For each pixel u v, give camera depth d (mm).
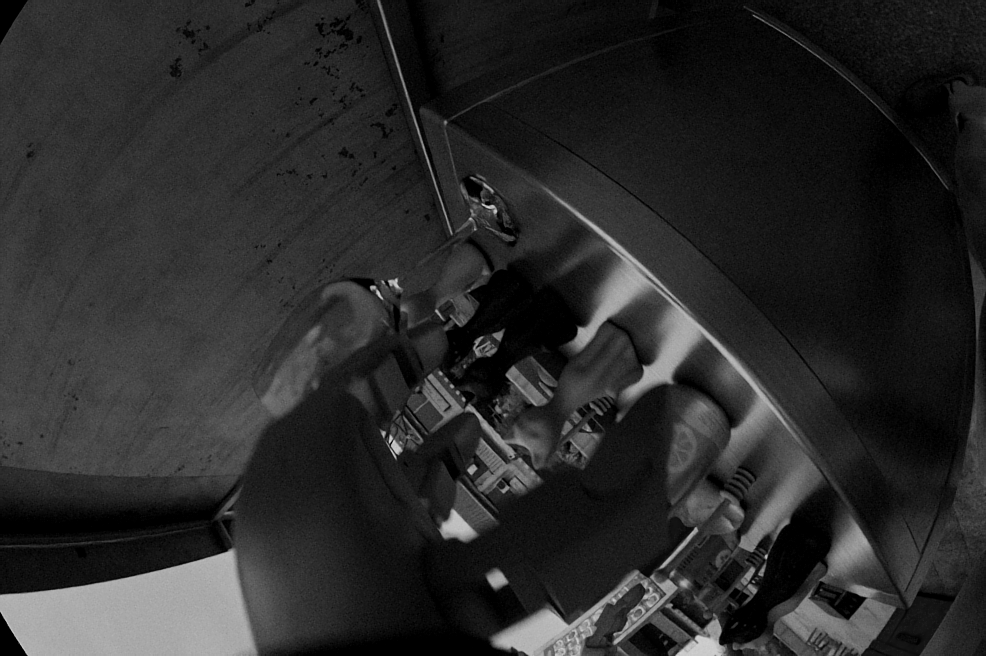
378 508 55
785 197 178
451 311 6953
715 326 149
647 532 61
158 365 269
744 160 189
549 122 200
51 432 132
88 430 191
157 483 353
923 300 147
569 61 228
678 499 160
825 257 162
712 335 148
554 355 390
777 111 215
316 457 58
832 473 118
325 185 326
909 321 142
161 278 222
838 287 155
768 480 178
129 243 170
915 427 117
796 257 162
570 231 188
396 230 480
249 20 132
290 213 315
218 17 111
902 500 102
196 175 195
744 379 144
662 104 208
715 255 164
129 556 282
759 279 158
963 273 153
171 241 211
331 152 299
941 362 127
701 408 173
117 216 146
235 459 531
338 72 232
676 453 165
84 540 191
